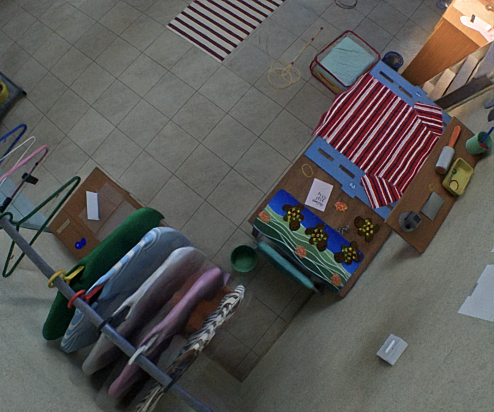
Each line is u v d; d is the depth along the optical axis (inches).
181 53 101.49
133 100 99.18
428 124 68.24
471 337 25.28
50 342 40.41
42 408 28.80
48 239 72.76
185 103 99.04
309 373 51.96
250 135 97.71
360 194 66.28
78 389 36.32
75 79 100.33
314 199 66.35
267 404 57.05
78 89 99.80
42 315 44.53
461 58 76.34
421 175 47.79
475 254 33.40
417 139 67.80
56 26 103.54
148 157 96.66
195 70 100.62
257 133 97.81
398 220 46.83
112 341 29.67
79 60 101.34
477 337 24.56
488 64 60.74
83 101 99.19
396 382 30.52
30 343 36.68
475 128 58.89
